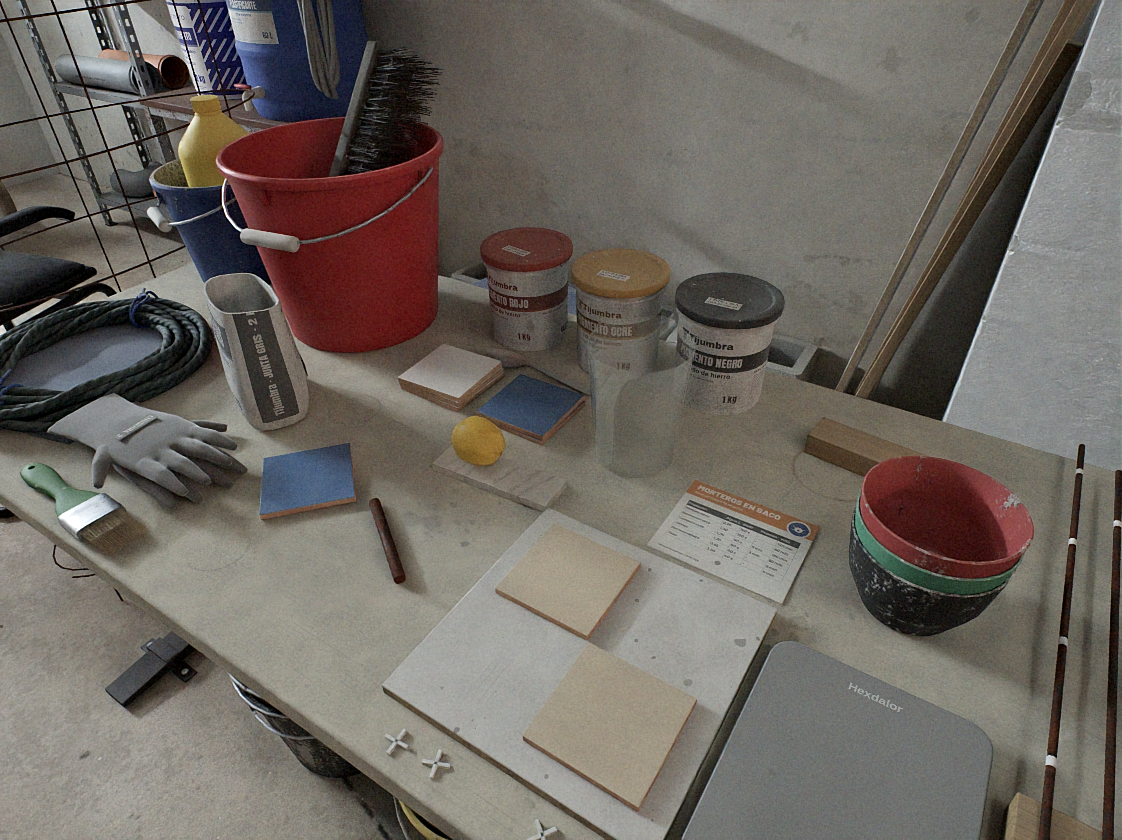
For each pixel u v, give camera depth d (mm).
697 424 892
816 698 569
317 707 590
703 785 533
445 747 560
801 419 896
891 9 1556
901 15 1551
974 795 506
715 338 843
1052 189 1180
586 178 2189
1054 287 1250
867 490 632
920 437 863
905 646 627
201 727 1328
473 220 2527
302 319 1020
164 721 1339
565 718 557
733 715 578
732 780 518
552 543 706
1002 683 597
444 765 546
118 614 1541
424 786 536
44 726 1335
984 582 555
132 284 2861
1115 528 692
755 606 650
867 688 575
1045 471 810
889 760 528
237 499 795
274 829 1180
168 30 2911
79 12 3181
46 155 3970
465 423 799
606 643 621
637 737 543
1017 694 588
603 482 808
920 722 551
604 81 1999
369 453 857
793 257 1957
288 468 824
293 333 1082
